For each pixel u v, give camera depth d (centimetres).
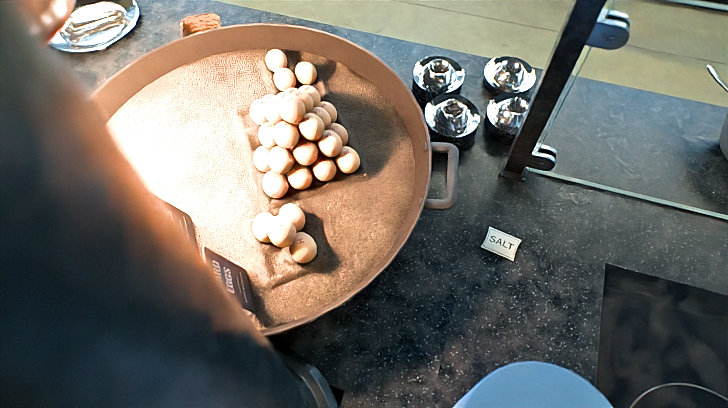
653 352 76.1
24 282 10.4
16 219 10.1
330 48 101.9
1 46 10.6
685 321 78.5
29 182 10.6
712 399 72.5
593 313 79.5
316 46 103.0
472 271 83.7
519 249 85.6
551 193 91.3
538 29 244.5
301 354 77.1
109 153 15.6
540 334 78.0
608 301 80.4
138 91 99.6
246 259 79.9
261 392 33.1
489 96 103.8
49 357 11.5
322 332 78.8
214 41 103.2
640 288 81.4
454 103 94.2
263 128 84.8
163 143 92.5
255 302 76.1
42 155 11.1
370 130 93.1
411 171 88.2
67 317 11.9
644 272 82.9
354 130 93.1
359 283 77.2
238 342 28.4
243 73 101.5
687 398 72.6
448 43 240.7
